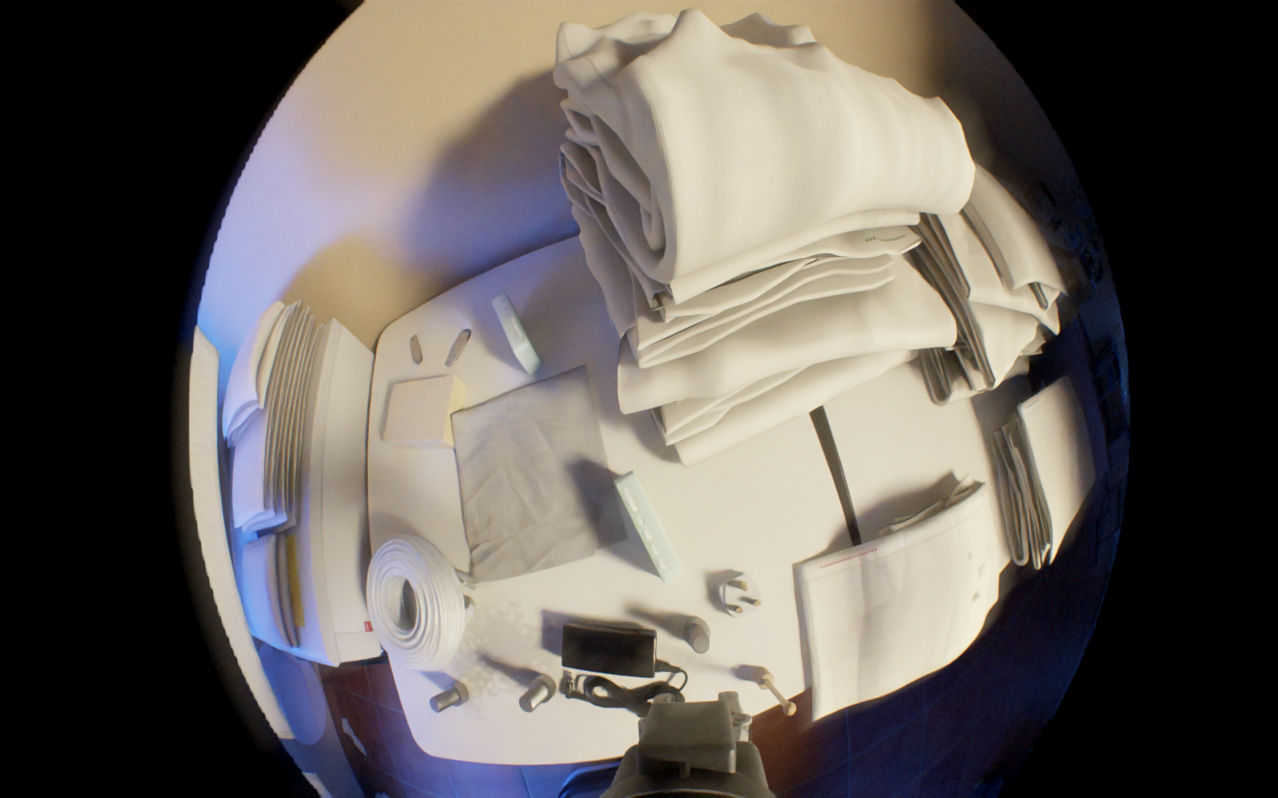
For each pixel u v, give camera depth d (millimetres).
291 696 343
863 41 276
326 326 389
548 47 264
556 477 406
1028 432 306
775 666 330
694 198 128
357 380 462
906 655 277
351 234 339
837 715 846
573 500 397
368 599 299
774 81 97
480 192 421
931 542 298
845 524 381
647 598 364
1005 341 279
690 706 101
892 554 317
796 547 376
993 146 411
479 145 352
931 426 418
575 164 279
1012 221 232
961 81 265
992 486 378
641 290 271
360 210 318
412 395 414
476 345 478
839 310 301
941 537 294
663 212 136
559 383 442
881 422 423
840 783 728
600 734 307
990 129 357
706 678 330
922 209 190
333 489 350
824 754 793
